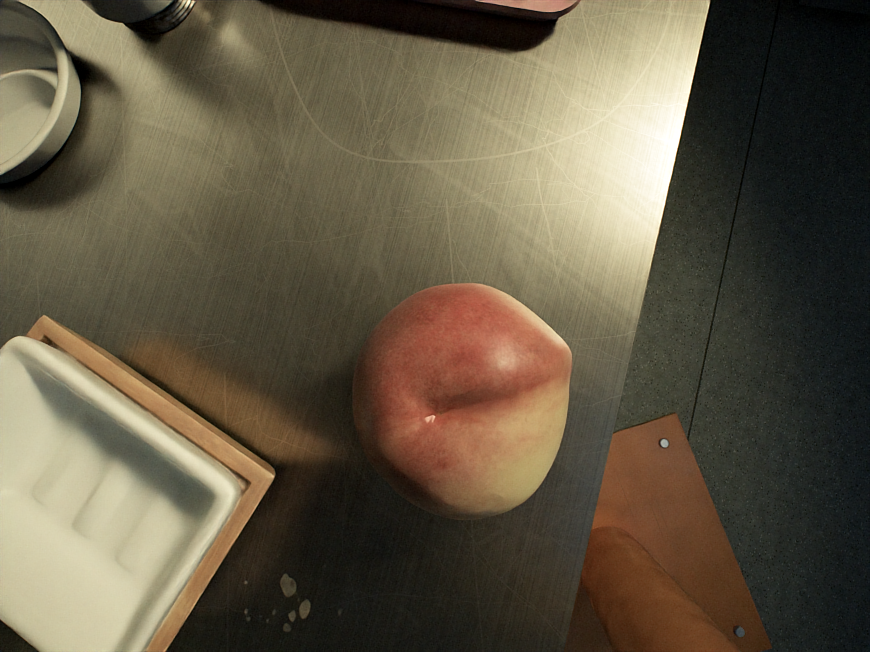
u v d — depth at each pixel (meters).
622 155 0.228
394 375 0.152
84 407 0.213
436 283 0.229
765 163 1.111
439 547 0.213
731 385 1.056
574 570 0.206
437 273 0.229
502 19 0.243
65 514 0.208
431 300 0.163
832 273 1.065
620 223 0.224
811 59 1.131
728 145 1.124
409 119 0.241
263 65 0.253
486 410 0.149
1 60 0.264
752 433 1.039
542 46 0.239
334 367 0.228
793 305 1.065
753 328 1.067
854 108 1.107
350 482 0.220
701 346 1.073
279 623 0.216
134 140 0.254
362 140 0.242
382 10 0.250
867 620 0.973
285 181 0.243
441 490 0.152
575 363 0.217
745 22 1.158
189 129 0.252
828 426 1.026
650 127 0.228
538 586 0.207
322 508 0.220
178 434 0.195
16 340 0.191
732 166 1.117
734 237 1.096
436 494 0.153
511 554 0.210
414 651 0.208
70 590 0.191
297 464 0.224
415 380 0.150
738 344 1.065
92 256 0.248
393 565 0.214
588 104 0.233
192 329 0.238
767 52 1.144
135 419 0.182
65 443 0.210
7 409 0.198
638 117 0.229
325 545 0.218
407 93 0.243
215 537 0.178
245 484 0.191
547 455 0.161
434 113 0.240
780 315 1.065
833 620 0.979
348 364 0.228
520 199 0.230
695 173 1.123
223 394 0.232
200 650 0.217
